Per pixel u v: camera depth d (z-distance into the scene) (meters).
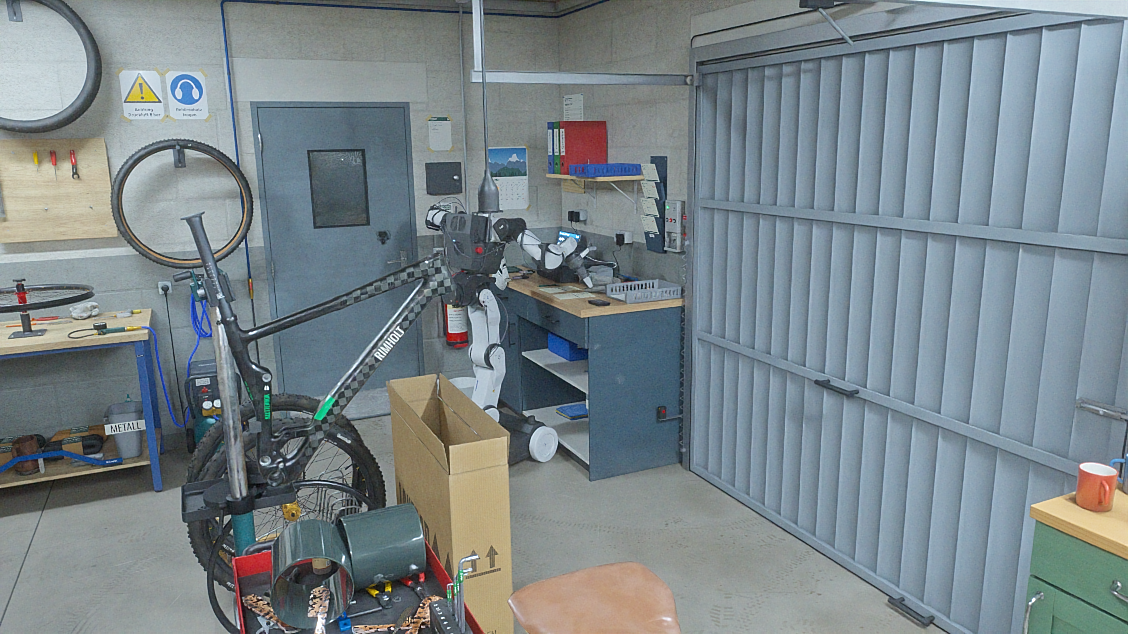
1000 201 2.584
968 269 2.718
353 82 4.917
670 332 4.344
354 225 5.084
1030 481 2.587
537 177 5.547
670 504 4.026
